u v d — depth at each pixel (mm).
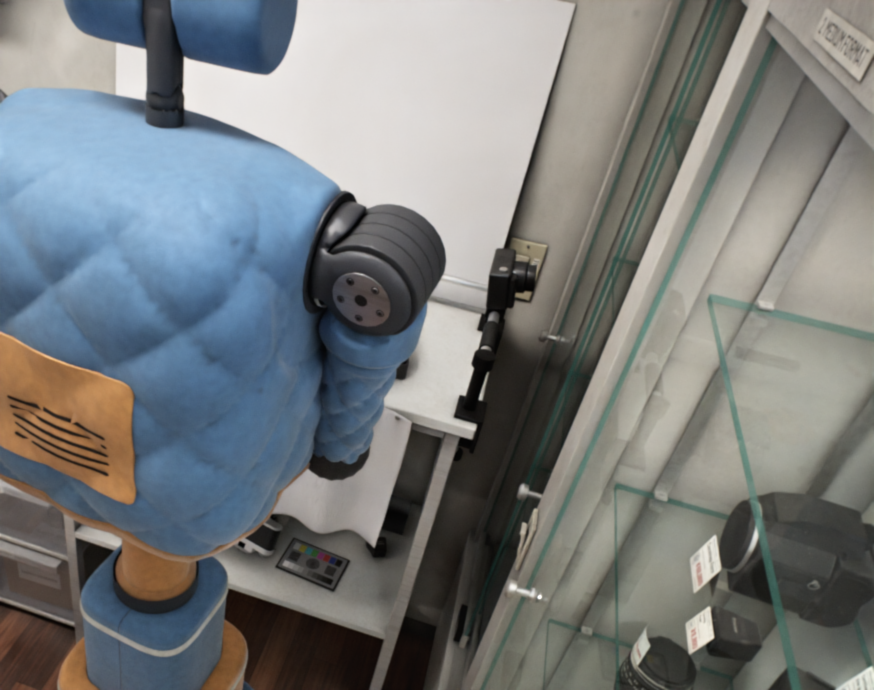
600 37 1283
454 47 1343
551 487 1000
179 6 697
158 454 775
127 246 672
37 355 762
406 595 1534
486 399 1736
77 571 1810
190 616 1158
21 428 844
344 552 1784
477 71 1352
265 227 696
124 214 672
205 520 825
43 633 2095
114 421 762
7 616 2122
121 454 791
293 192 730
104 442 789
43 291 725
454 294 1563
